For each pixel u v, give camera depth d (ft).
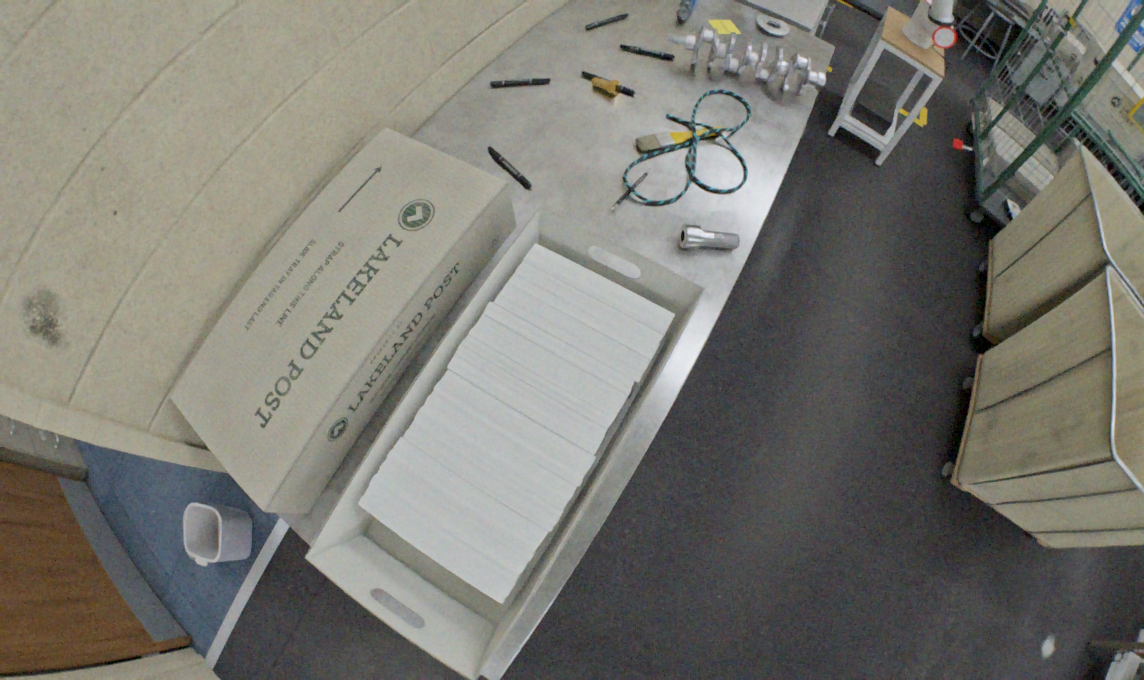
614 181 2.927
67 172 1.061
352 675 3.966
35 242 1.022
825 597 4.230
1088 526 2.686
